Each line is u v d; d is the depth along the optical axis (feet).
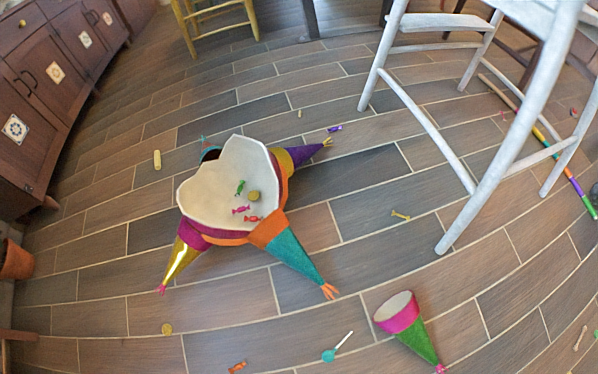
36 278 2.037
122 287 1.921
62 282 1.985
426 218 1.933
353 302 1.683
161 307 1.801
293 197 2.210
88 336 1.648
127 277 1.973
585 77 2.824
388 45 1.757
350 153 2.384
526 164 1.117
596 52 2.229
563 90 2.613
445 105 2.595
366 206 2.072
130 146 2.967
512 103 2.423
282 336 1.613
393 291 1.678
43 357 1.459
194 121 2.977
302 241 1.988
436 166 2.179
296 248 1.649
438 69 2.995
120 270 2.018
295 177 2.317
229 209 2.177
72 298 1.874
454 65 3.035
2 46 1.370
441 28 1.585
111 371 1.468
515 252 1.612
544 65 0.615
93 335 1.656
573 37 2.648
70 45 2.908
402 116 2.563
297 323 1.654
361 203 2.093
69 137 3.590
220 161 2.124
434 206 1.976
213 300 1.807
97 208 2.481
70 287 1.946
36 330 1.639
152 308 1.799
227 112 2.960
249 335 1.638
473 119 2.437
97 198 2.569
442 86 2.785
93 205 2.519
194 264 1.988
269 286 1.827
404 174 2.182
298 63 3.354
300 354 1.528
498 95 2.609
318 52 3.471
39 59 2.181
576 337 1.021
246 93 3.117
